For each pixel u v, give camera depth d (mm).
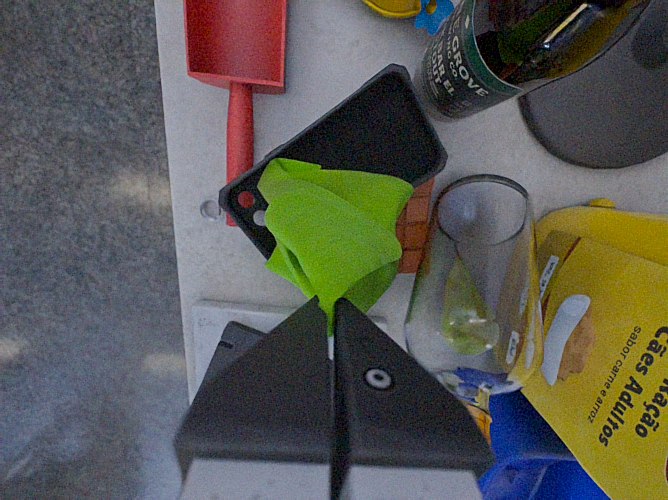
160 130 1030
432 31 206
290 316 87
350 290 130
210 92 238
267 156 205
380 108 210
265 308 298
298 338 76
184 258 286
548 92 228
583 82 224
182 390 1424
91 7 909
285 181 204
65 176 1079
